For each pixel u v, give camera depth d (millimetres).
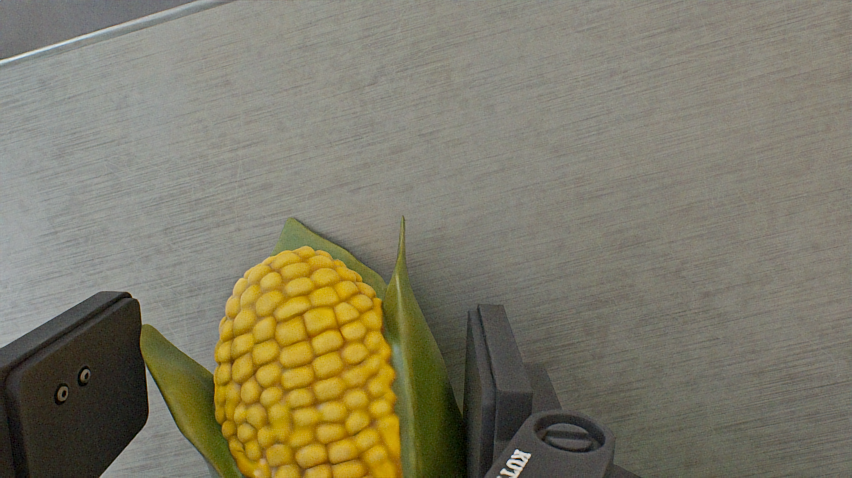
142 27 159
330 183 154
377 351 110
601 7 147
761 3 143
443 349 152
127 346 119
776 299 144
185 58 158
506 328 107
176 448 160
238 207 157
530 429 79
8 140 163
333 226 155
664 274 146
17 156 163
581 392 149
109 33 160
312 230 155
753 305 144
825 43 141
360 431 102
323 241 147
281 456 101
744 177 144
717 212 145
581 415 83
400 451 103
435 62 151
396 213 153
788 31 142
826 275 142
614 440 77
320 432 101
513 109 149
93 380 107
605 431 79
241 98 156
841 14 141
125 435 120
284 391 104
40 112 162
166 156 159
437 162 151
